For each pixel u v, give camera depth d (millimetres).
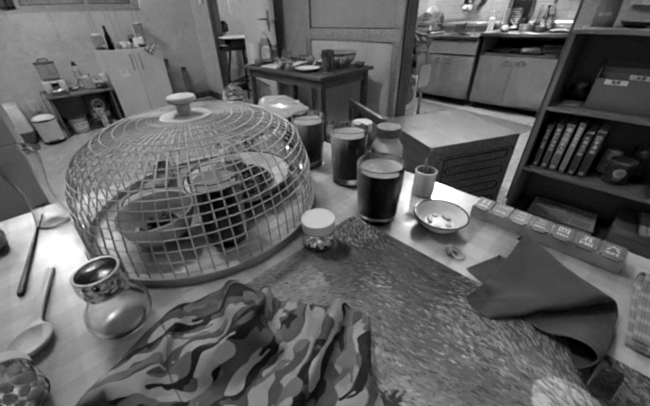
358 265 412
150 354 281
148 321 348
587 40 1327
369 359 287
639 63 1163
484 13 3497
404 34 1942
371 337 320
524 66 3010
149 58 3422
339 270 405
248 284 390
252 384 278
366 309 351
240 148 786
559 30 2756
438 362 296
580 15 1330
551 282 356
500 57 3141
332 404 262
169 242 438
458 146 1131
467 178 1200
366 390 263
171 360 292
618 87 1168
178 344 308
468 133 1205
